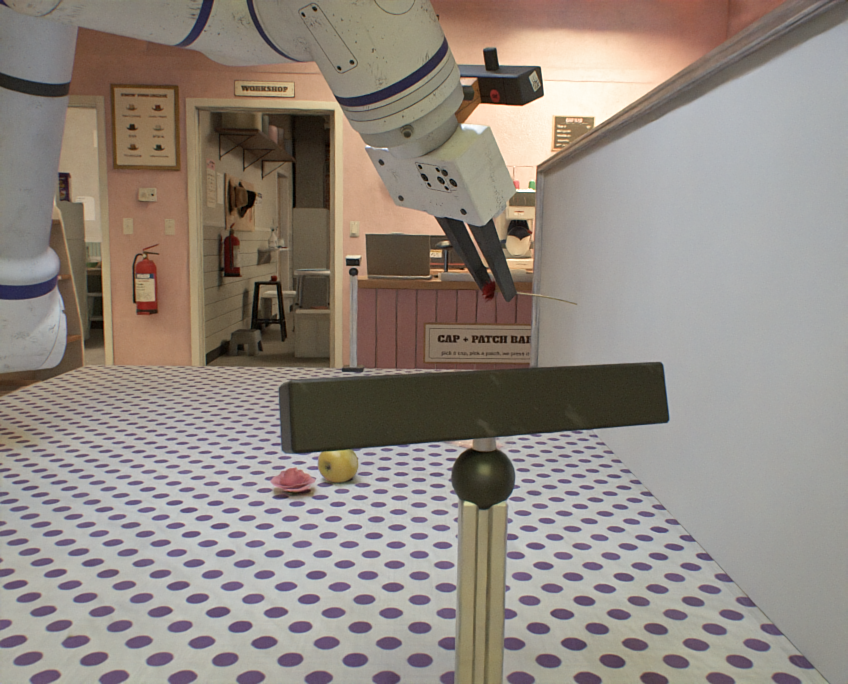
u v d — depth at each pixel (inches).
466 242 29.00
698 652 26.88
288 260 450.09
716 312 34.93
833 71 25.33
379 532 37.53
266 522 38.61
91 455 50.00
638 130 47.77
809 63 26.90
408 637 27.57
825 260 25.66
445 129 24.36
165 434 55.71
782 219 28.73
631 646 27.20
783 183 28.69
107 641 26.95
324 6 20.63
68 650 26.32
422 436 11.63
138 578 31.99
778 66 29.23
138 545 35.44
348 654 26.36
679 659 26.40
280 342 322.34
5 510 39.68
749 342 31.43
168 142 214.08
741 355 32.18
